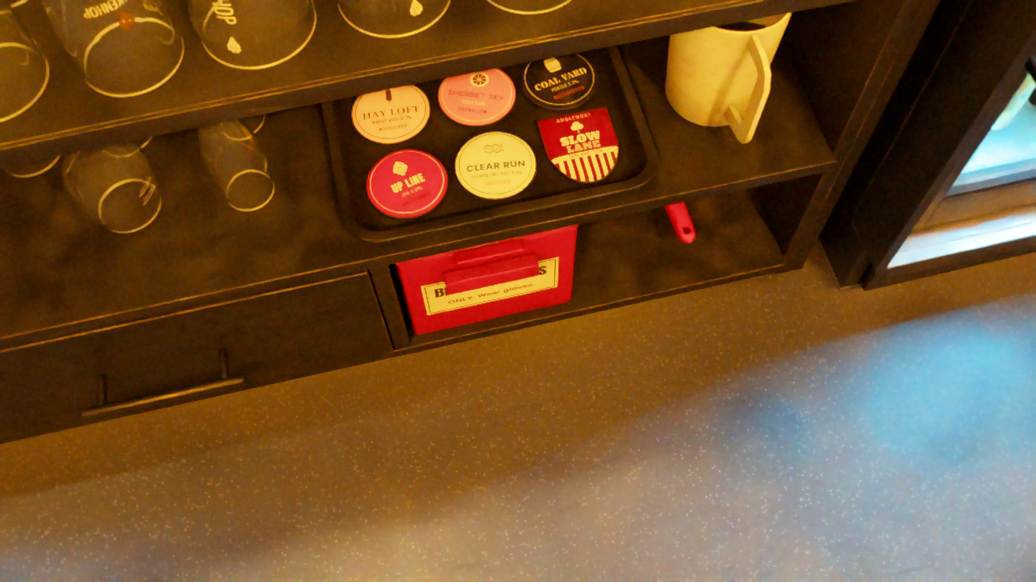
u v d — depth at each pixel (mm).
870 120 922
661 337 1156
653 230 1173
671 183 946
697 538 1044
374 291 971
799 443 1093
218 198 944
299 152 968
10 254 917
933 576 1022
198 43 694
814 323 1162
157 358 978
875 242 1037
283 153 968
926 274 1147
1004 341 1149
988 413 1106
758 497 1064
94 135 664
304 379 1135
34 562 1037
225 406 1120
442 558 1037
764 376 1131
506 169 942
